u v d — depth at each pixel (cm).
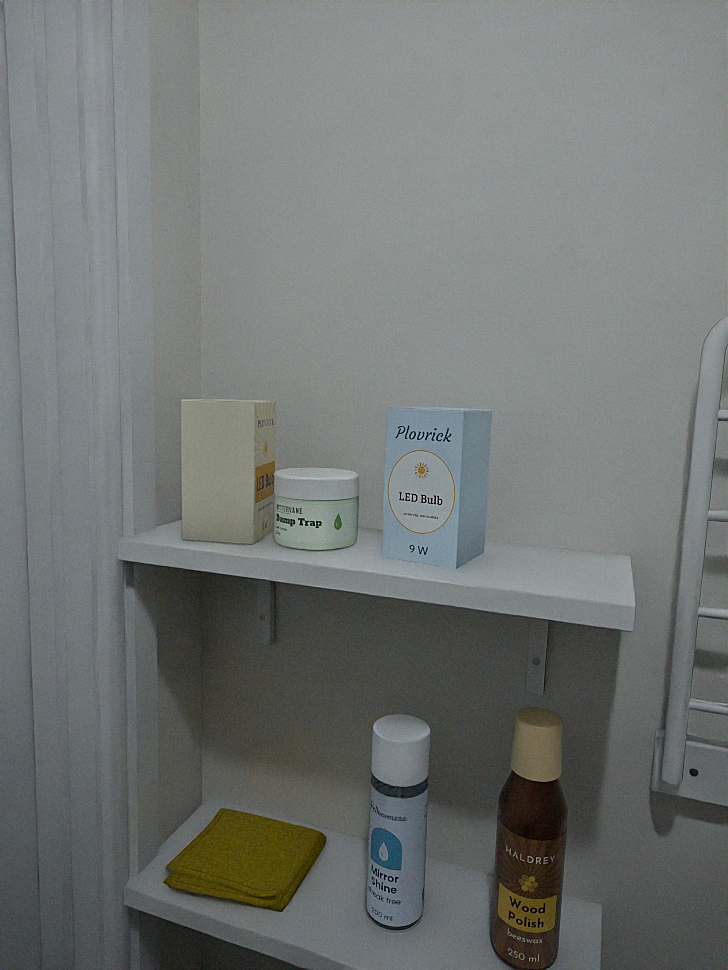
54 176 52.4
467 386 59.1
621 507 55.9
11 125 51.7
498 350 57.9
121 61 52.7
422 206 58.7
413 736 55.1
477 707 62.3
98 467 55.0
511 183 55.9
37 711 58.1
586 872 60.6
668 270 52.7
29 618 57.5
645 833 58.4
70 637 57.4
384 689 65.4
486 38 55.3
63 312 53.6
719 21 49.6
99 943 60.4
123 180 53.9
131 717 60.2
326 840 67.7
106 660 57.2
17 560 55.8
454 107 56.8
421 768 55.0
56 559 55.8
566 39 53.3
